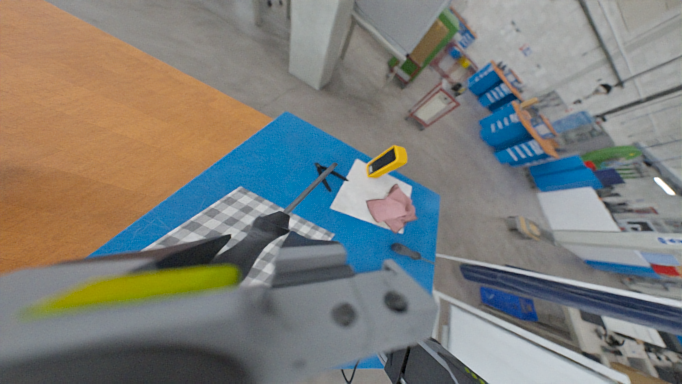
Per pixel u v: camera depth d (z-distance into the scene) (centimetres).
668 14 475.8
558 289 81.7
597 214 378.5
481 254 228.2
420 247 44.6
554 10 525.9
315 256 6.7
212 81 132.9
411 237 44.4
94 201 23.3
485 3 552.6
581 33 553.2
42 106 24.3
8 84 23.6
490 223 277.1
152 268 5.8
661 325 58.0
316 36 139.8
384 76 292.7
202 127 33.8
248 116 39.7
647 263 379.7
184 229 23.3
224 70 142.0
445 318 156.6
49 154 23.0
